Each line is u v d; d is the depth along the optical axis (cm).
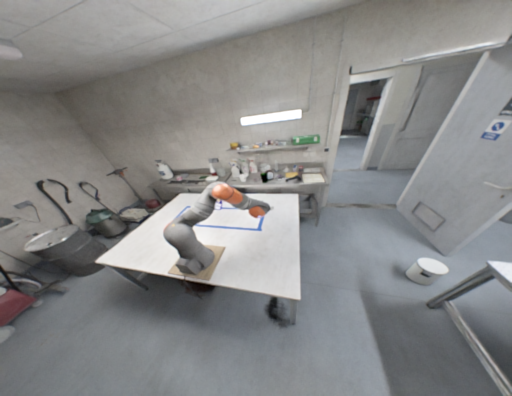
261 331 130.5
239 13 114.6
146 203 323.4
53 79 186.1
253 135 214.3
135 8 94.1
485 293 132.7
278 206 170.3
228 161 250.9
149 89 204.5
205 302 156.9
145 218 301.5
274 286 95.5
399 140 316.8
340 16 131.6
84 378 119.9
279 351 118.5
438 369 101.1
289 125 196.0
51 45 118.4
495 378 85.4
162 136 247.3
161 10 99.4
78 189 269.2
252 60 162.7
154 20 107.6
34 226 224.3
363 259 174.5
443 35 126.5
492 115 124.9
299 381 104.5
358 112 763.5
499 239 173.6
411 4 120.4
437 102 268.1
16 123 208.2
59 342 143.3
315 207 234.5
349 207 257.6
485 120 129.4
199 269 109.5
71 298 180.7
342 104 169.9
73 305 172.9
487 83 127.9
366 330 122.3
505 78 117.3
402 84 262.0
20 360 135.4
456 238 152.7
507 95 116.3
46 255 172.5
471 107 139.2
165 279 186.0
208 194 100.0
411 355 107.9
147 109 223.2
